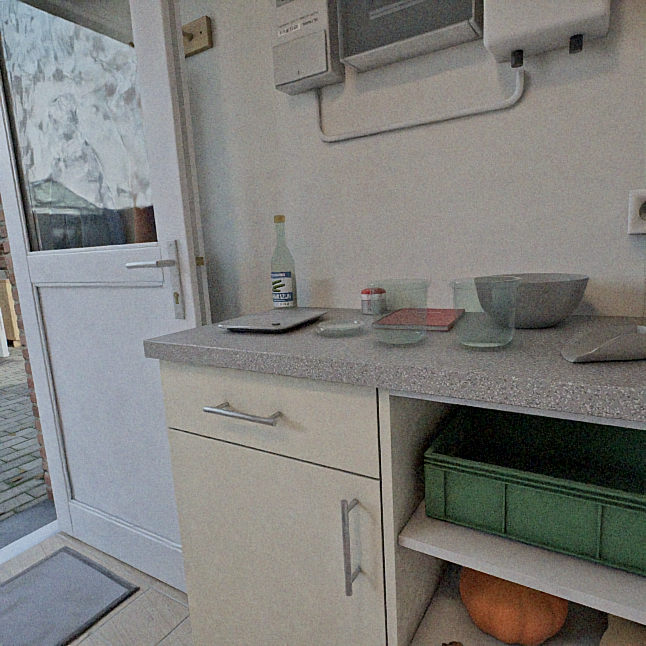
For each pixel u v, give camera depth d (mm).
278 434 821
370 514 744
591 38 833
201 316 1204
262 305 1395
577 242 921
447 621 854
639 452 840
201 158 1422
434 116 1008
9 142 1500
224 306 1483
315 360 714
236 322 985
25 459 2503
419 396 659
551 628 767
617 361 597
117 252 1303
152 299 1285
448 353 689
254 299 1408
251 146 1311
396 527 734
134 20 1109
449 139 1018
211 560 994
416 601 834
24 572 1581
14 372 4503
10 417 3202
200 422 932
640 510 603
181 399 951
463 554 685
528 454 948
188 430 957
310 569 839
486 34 837
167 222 1175
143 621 1347
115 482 1556
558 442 912
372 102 1097
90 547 1706
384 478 717
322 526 804
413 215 1092
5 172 1538
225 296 1472
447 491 753
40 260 1522
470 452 981
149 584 1497
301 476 810
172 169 1132
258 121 1283
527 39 821
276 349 783
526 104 926
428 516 783
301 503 821
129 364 1395
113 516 1602
